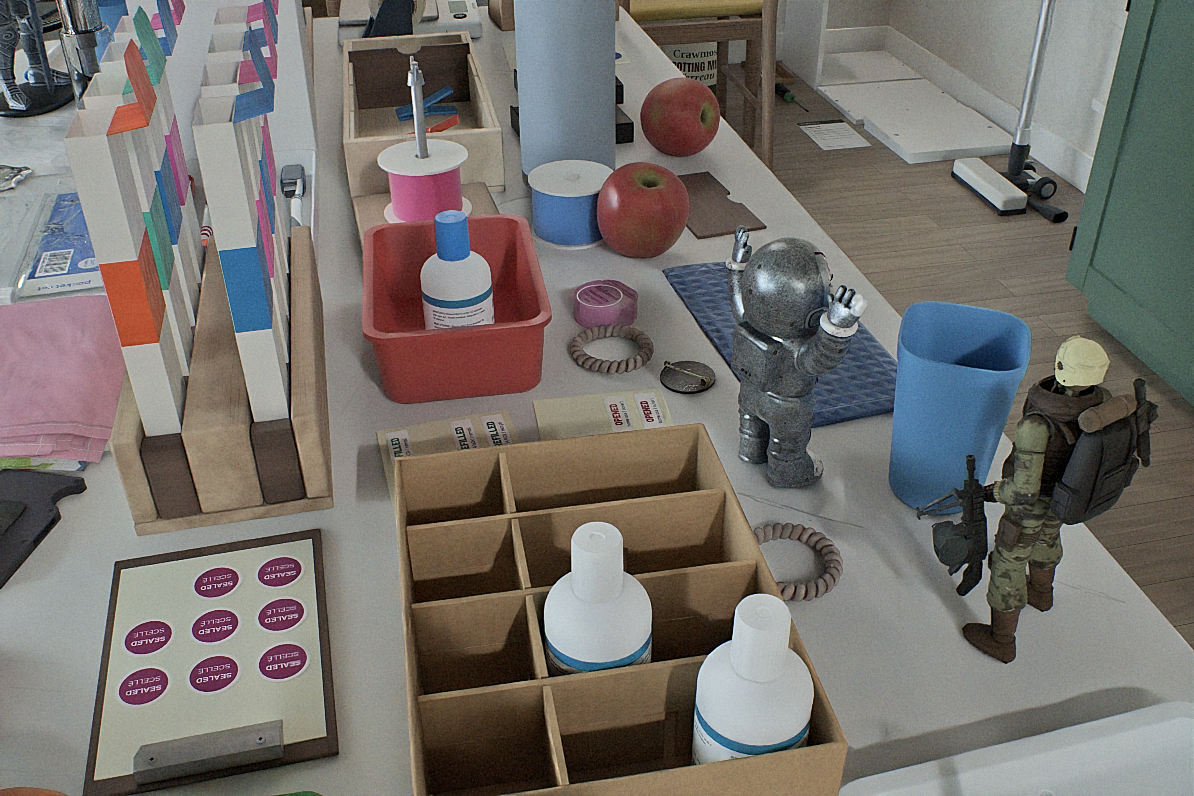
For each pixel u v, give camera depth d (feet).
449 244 2.175
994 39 10.091
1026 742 1.478
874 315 2.547
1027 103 8.602
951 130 9.944
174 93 3.032
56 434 2.108
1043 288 7.706
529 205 3.061
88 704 1.619
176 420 1.878
